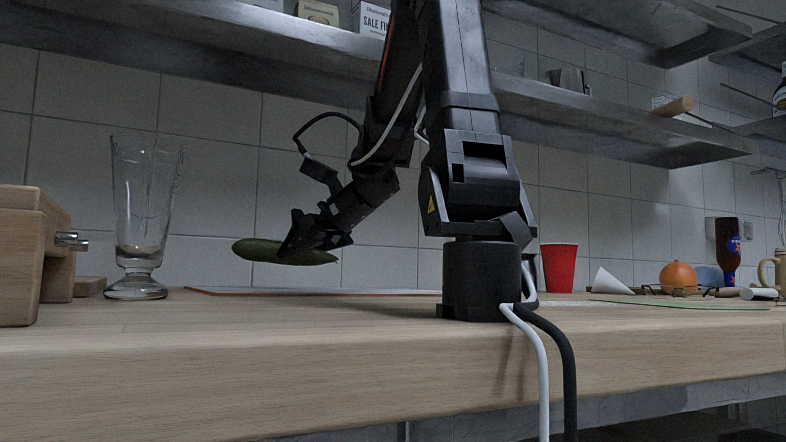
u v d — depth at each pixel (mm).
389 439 335
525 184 1395
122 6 803
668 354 381
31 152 868
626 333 361
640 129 1383
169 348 222
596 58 1584
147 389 216
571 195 1476
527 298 378
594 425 424
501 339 308
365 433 327
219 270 995
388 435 335
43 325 267
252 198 1039
